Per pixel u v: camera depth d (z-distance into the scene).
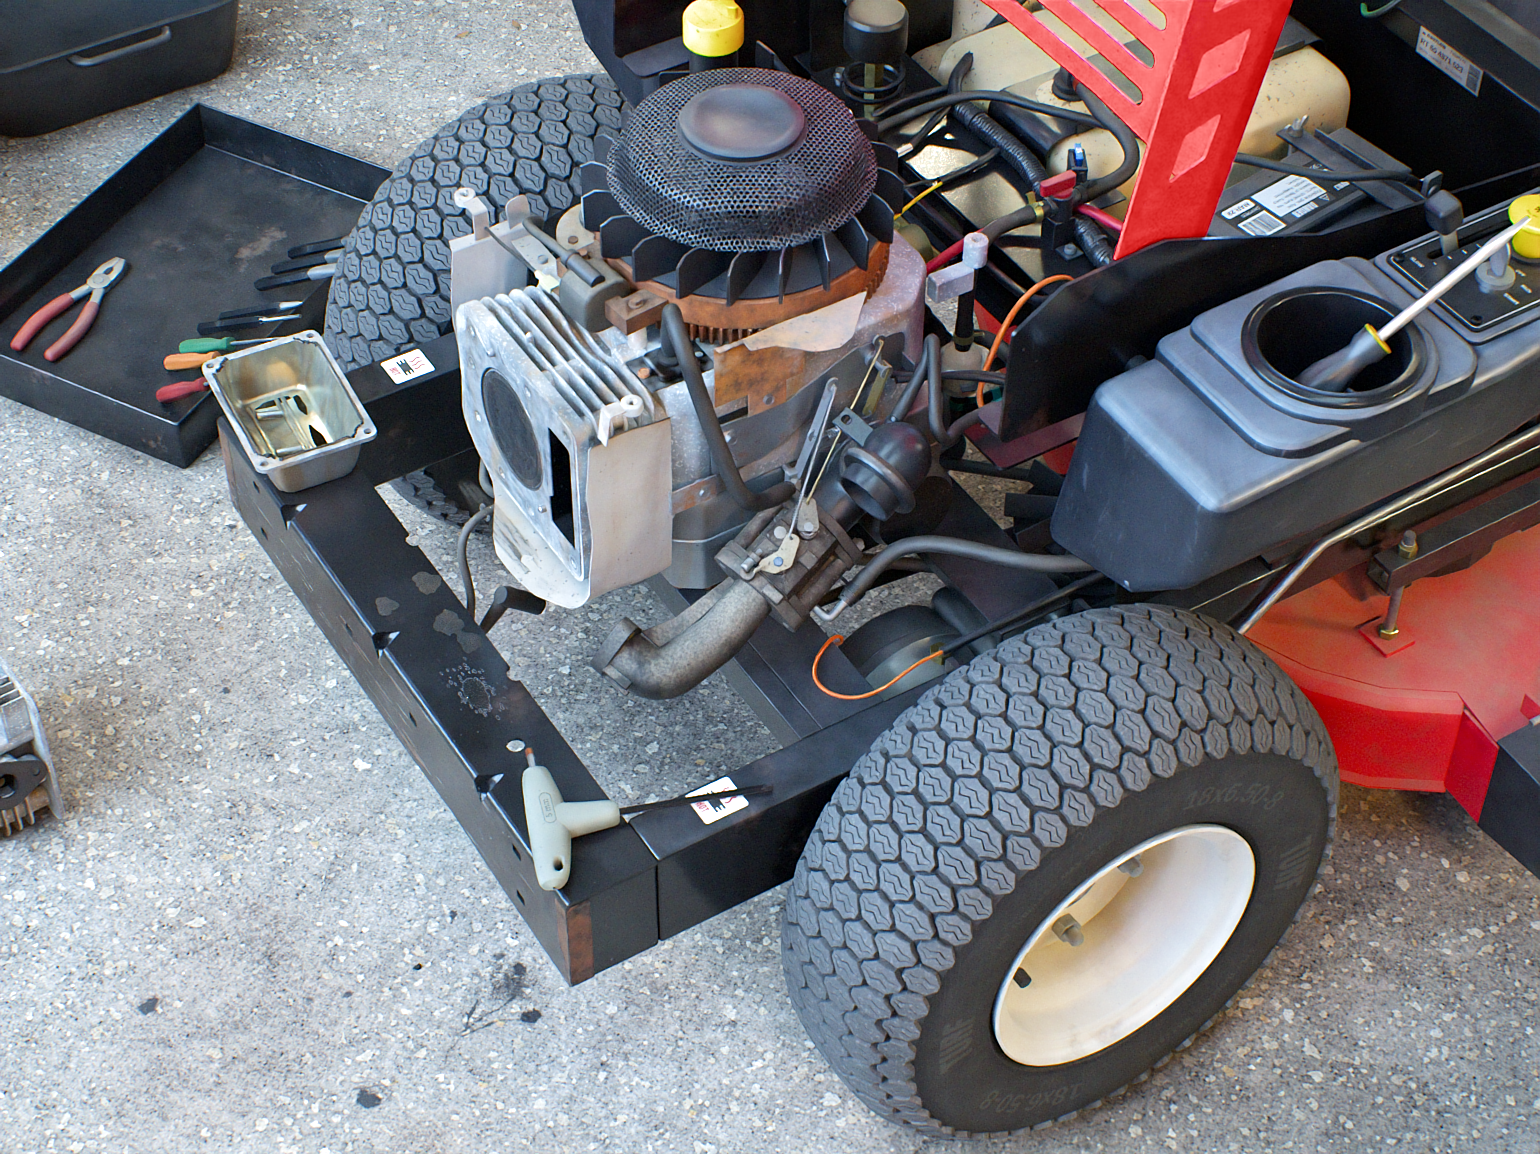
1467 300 1.954
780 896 2.377
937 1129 2.083
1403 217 2.033
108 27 3.271
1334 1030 2.284
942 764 1.947
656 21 2.259
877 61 2.265
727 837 2.011
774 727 2.104
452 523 2.581
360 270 2.434
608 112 2.428
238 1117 2.215
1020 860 1.914
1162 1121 2.221
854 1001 1.982
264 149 3.067
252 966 2.320
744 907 2.368
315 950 2.332
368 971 2.317
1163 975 2.158
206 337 2.879
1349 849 2.419
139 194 3.032
